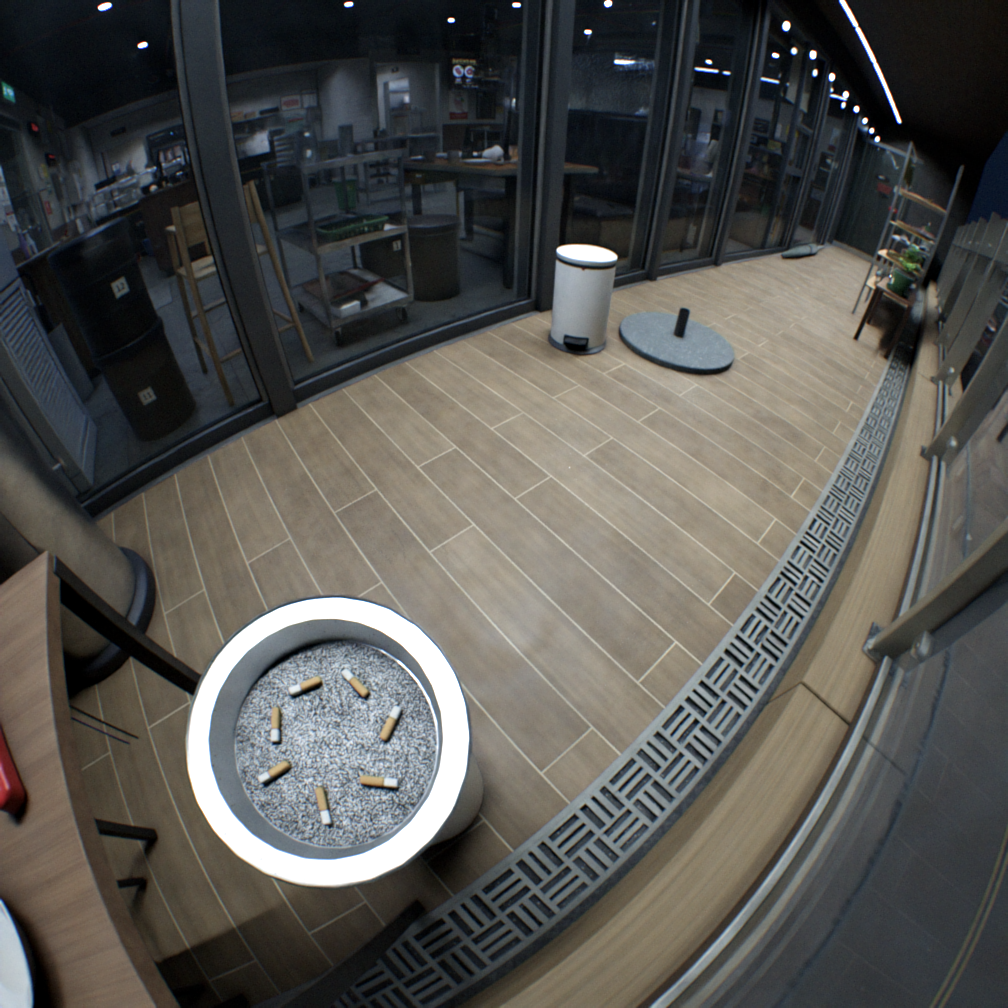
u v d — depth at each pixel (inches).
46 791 5.01
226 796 9.83
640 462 54.95
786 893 17.63
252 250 43.27
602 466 54.17
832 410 67.46
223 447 55.11
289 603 14.40
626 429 59.42
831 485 53.66
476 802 23.54
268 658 13.94
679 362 70.80
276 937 18.93
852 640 30.50
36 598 8.49
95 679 30.26
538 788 29.61
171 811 24.08
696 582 42.94
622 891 21.32
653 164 82.42
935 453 47.71
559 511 48.99
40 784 5.06
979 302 51.72
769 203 139.53
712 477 53.64
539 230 72.07
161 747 27.79
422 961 19.74
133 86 97.27
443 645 37.86
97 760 24.99
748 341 83.06
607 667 36.81
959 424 42.60
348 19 127.18
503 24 163.38
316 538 45.21
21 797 4.43
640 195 90.25
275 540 44.71
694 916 17.62
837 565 44.27
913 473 46.40
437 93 213.16
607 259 62.23
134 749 26.92
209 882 20.76
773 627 39.09
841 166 153.21
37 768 5.29
